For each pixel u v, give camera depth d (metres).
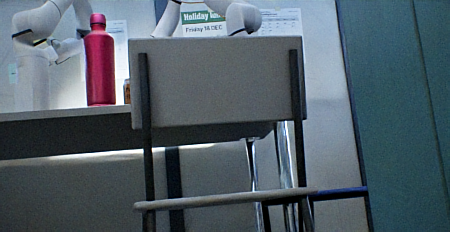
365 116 0.973
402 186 0.834
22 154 1.899
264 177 2.173
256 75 1.108
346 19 1.037
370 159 0.964
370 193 0.976
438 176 0.716
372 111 0.937
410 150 0.796
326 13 2.369
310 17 2.355
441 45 0.682
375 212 0.958
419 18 0.737
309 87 2.282
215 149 2.176
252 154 2.029
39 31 1.455
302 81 1.132
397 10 0.805
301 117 1.107
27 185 2.061
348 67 2.309
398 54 0.813
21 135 1.520
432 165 0.731
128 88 1.523
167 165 2.126
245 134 1.950
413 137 0.783
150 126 1.035
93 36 1.395
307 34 2.336
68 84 2.167
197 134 1.834
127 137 1.748
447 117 0.681
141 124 1.047
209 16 2.301
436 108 0.708
